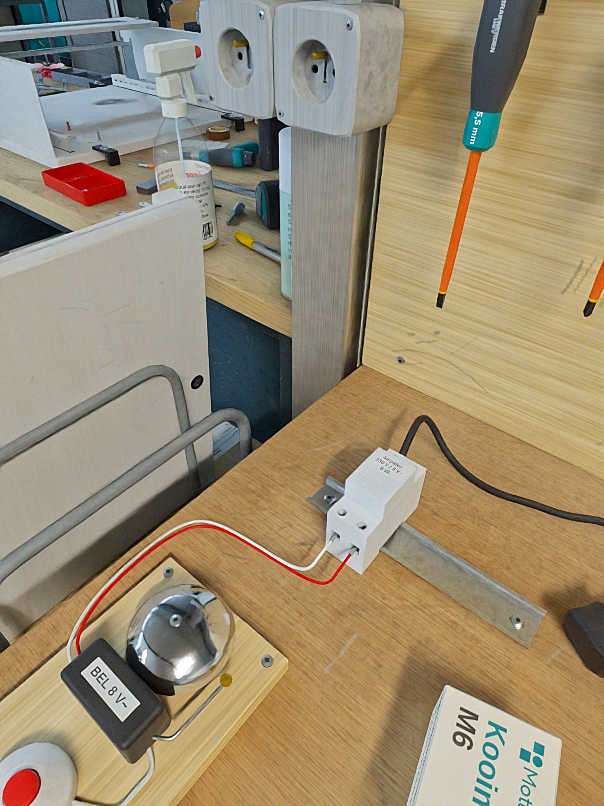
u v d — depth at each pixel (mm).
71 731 310
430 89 407
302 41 362
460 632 375
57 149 1101
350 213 488
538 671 356
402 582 403
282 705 336
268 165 1083
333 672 352
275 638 369
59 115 1311
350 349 598
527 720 333
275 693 342
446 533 438
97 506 534
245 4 375
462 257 462
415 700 340
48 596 802
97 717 290
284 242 650
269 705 336
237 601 389
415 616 383
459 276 473
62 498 714
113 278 592
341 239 510
